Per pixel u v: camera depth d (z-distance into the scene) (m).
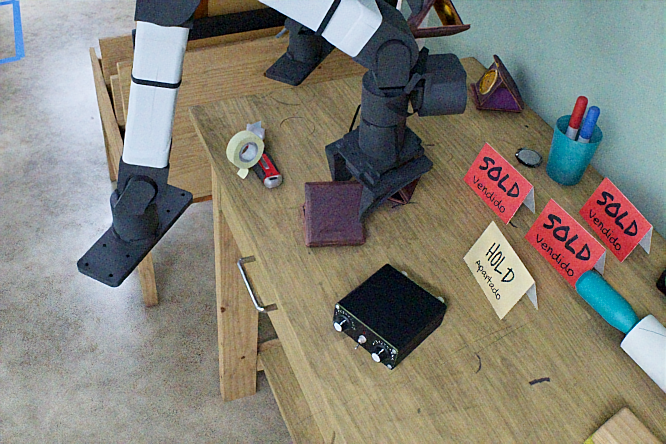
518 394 0.705
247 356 1.598
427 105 0.748
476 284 0.835
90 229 2.232
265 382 1.755
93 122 2.710
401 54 0.694
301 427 1.434
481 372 0.733
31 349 1.859
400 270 0.861
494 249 0.821
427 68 0.731
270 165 1.005
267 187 0.998
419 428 0.684
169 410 1.699
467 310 0.804
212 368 1.797
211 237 2.184
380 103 0.749
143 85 0.746
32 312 1.964
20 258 2.138
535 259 0.862
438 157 1.038
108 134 1.979
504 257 0.802
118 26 3.358
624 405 0.678
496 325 0.783
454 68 0.727
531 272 0.844
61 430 1.658
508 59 1.175
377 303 0.771
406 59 0.698
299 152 1.060
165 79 0.740
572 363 0.730
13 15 3.529
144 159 0.804
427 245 0.893
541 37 1.070
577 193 0.959
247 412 1.687
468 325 0.786
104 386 1.761
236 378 1.649
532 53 1.104
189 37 1.445
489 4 1.192
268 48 1.504
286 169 1.028
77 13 3.502
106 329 1.910
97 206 2.319
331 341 0.780
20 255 2.148
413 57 0.703
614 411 0.674
